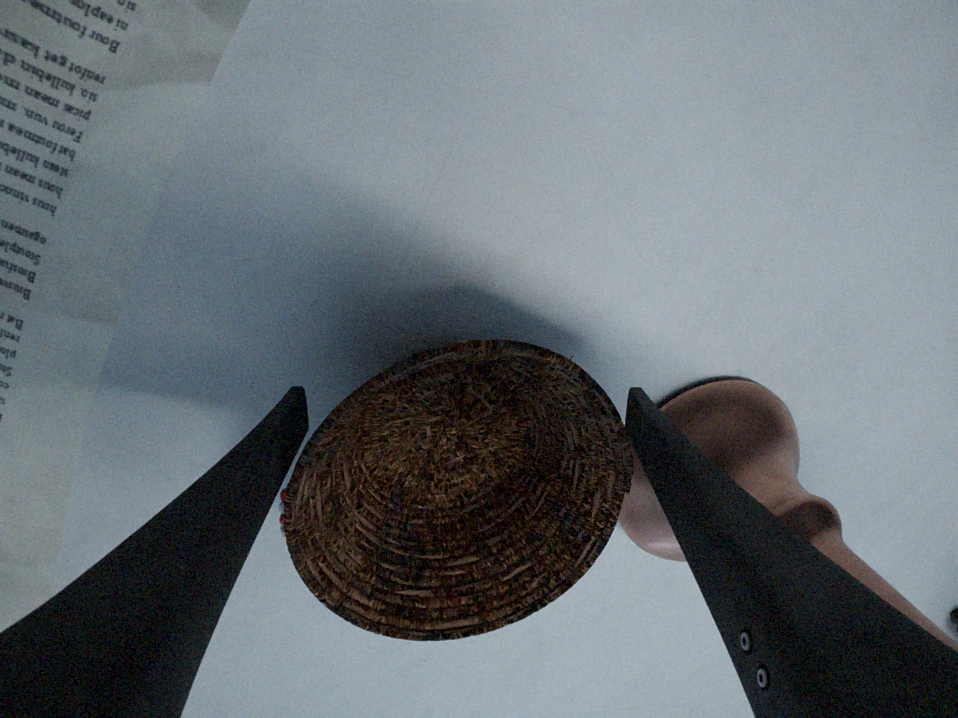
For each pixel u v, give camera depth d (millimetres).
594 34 158
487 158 162
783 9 168
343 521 164
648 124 171
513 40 153
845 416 236
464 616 171
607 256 182
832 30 174
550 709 253
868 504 262
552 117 163
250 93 142
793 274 203
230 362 164
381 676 220
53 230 139
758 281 201
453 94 154
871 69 183
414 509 192
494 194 166
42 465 158
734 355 209
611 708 264
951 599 330
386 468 186
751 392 205
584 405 158
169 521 101
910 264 217
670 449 132
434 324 176
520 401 190
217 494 110
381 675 220
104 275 147
